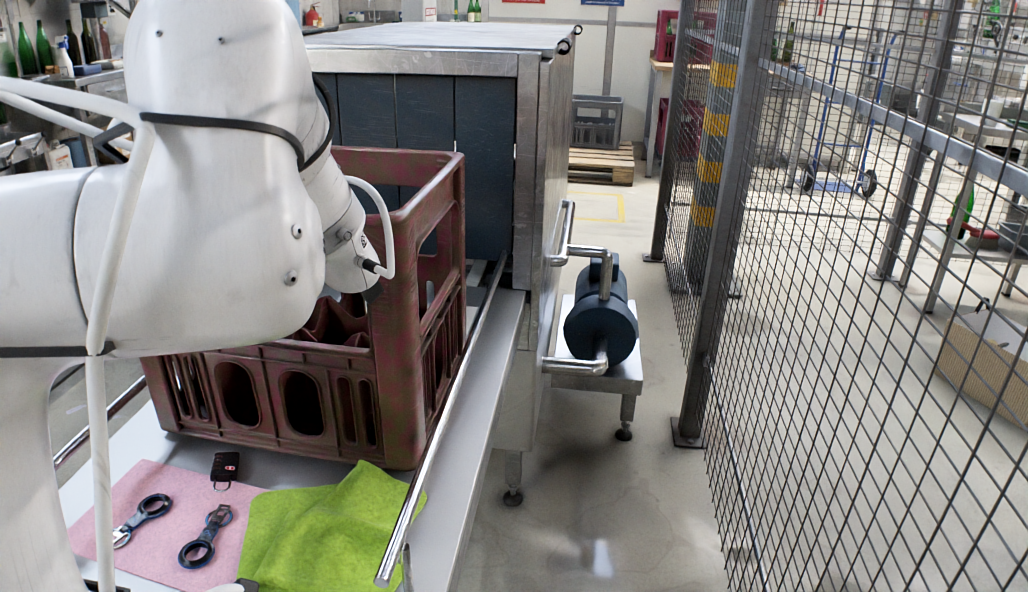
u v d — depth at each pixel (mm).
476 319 1007
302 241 233
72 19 3611
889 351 2327
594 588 1362
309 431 845
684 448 1805
